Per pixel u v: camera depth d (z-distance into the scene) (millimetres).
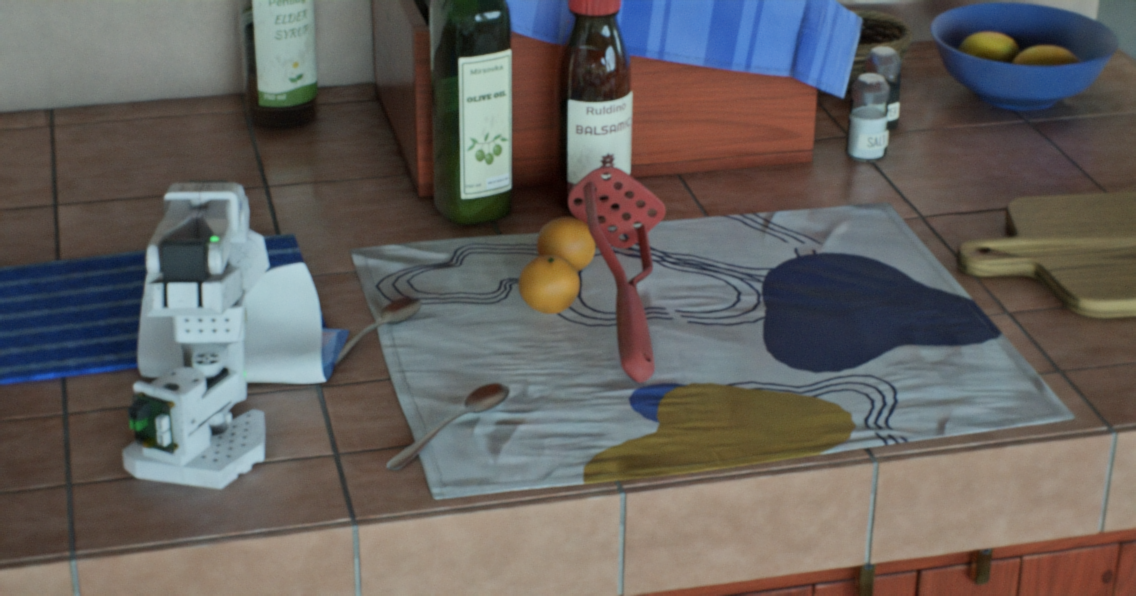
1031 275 1886
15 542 1496
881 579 1719
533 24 1956
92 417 1652
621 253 1919
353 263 1897
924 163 2112
